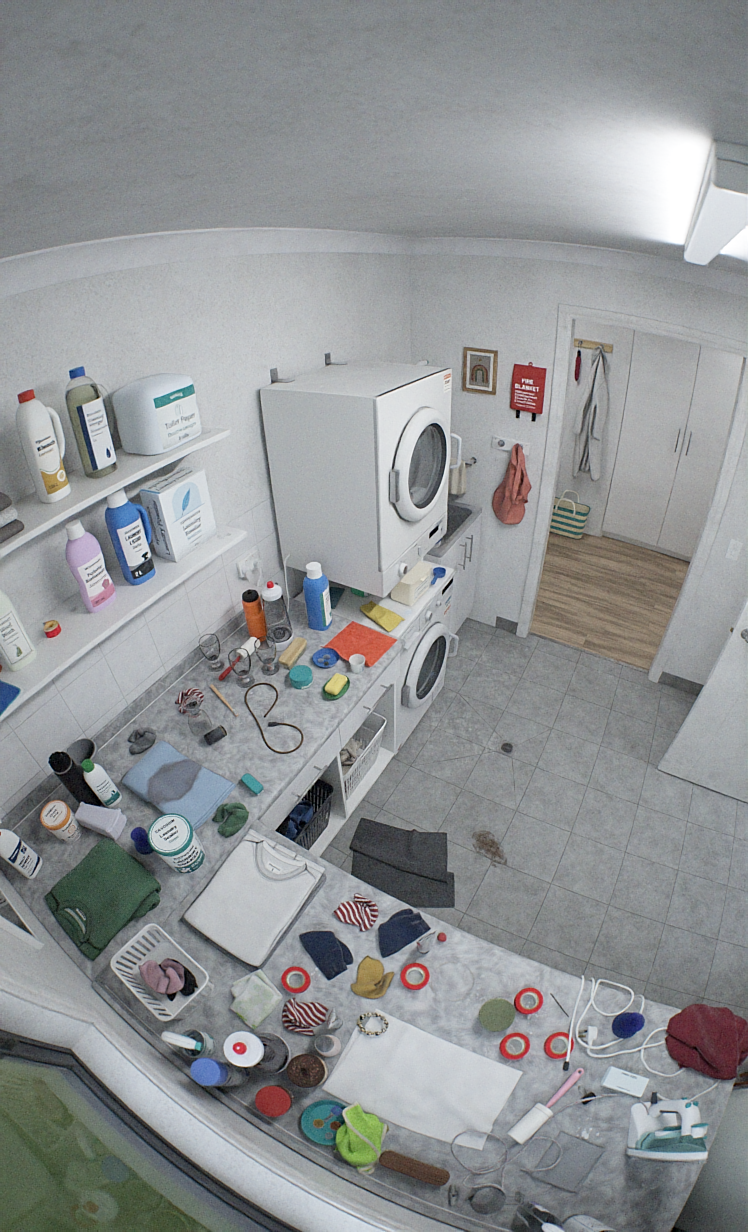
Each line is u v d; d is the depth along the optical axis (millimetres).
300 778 1611
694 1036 721
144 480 1464
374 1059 827
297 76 260
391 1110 721
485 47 203
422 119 386
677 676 2794
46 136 256
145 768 1466
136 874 1170
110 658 1542
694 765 2215
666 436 3524
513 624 3308
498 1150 615
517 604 3214
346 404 1575
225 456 1739
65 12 95
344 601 2292
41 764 1367
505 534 2982
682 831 2063
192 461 1612
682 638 2655
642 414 3544
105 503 1363
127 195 579
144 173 481
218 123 351
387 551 1891
